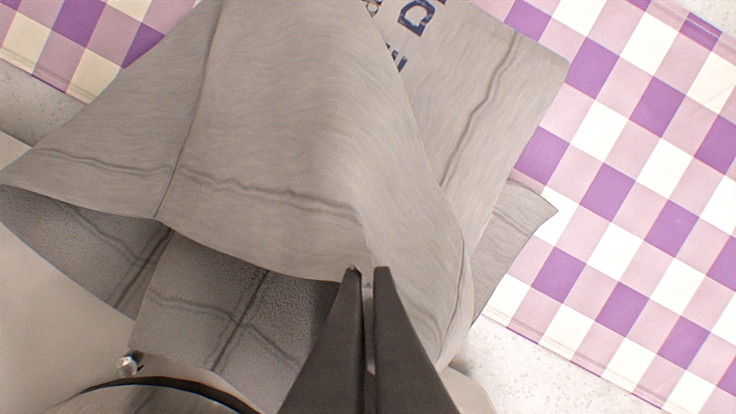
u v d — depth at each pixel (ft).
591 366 0.948
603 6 0.869
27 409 0.711
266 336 0.665
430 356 0.401
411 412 0.232
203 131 0.586
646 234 0.917
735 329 0.938
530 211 0.884
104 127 0.727
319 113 0.422
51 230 0.667
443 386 0.247
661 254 0.921
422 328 0.393
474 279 0.912
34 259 0.684
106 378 0.704
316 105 0.431
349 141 0.400
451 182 0.573
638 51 0.878
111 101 0.755
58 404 0.654
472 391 0.823
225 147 0.541
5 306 0.693
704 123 0.892
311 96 0.439
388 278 0.331
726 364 0.946
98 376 0.704
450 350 0.540
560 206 0.912
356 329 0.289
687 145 0.897
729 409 0.957
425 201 0.470
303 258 0.396
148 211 0.624
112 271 0.669
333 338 0.281
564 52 0.879
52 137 0.706
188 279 0.638
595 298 0.932
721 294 0.930
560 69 0.561
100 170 0.679
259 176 0.479
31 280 0.688
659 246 0.920
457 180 0.574
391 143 0.432
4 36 0.883
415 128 0.486
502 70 0.552
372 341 0.328
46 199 0.685
